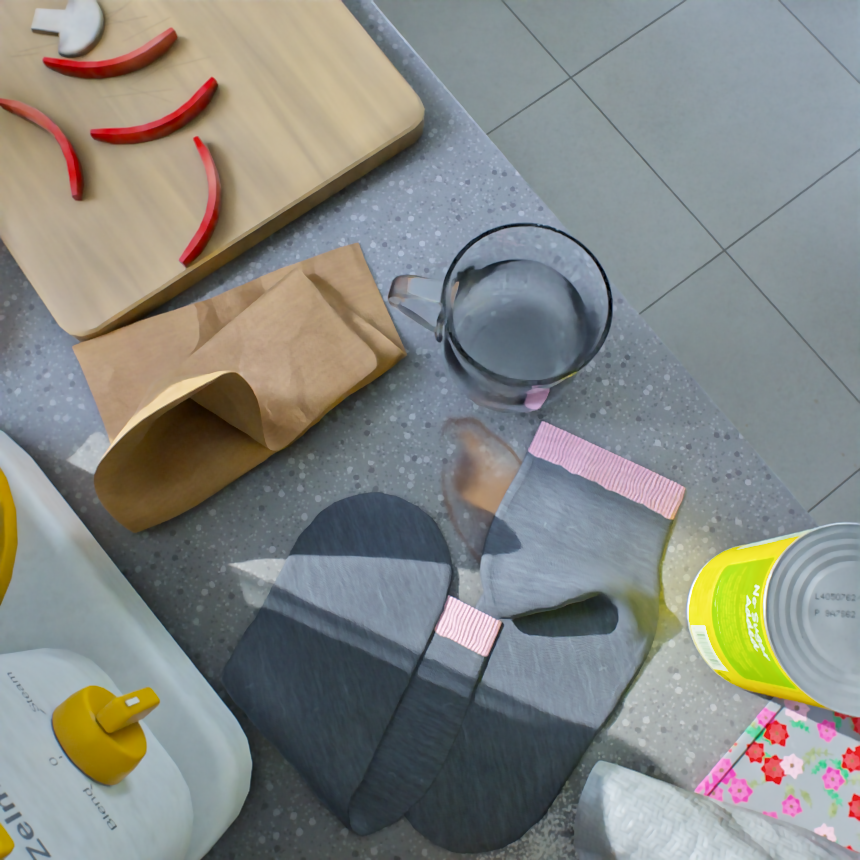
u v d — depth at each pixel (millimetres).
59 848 229
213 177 430
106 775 273
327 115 451
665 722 401
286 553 415
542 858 386
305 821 387
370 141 448
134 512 393
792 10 1560
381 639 402
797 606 315
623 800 359
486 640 403
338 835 386
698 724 401
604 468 426
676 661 407
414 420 432
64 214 434
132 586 409
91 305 423
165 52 457
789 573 318
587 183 1469
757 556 347
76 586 360
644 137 1492
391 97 454
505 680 401
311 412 412
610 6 1553
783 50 1540
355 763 384
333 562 411
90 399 430
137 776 302
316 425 430
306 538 414
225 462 410
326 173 443
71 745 269
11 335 437
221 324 439
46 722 273
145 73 454
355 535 415
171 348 434
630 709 402
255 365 421
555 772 392
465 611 406
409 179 463
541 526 417
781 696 350
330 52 460
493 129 1488
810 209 1467
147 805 294
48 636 355
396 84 456
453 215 459
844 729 400
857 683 308
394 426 431
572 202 1460
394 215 458
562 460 426
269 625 404
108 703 274
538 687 400
